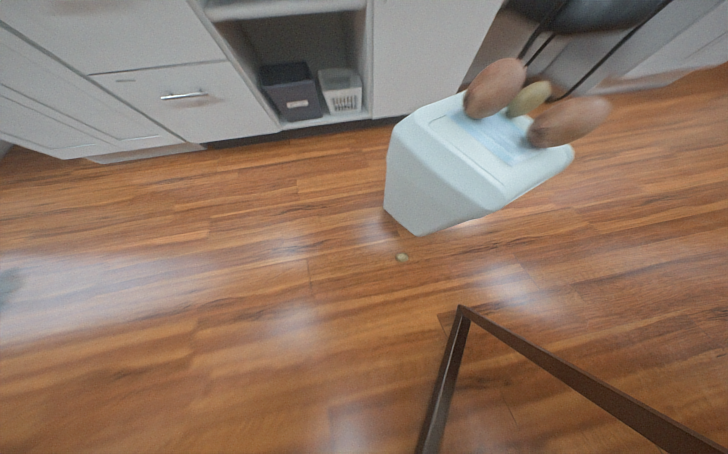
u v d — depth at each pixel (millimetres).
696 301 510
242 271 584
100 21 394
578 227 631
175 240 645
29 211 725
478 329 489
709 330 476
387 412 414
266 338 491
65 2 362
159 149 834
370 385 438
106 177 809
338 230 649
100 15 386
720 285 529
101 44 428
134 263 606
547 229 631
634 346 463
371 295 538
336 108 805
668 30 728
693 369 438
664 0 586
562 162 251
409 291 541
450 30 540
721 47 819
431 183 284
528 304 516
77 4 367
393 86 682
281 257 604
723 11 655
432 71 654
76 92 530
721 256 570
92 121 618
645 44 786
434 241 619
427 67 636
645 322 488
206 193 749
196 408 425
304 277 569
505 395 423
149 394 440
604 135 867
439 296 533
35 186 792
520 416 406
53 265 609
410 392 430
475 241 615
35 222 698
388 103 754
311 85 647
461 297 530
